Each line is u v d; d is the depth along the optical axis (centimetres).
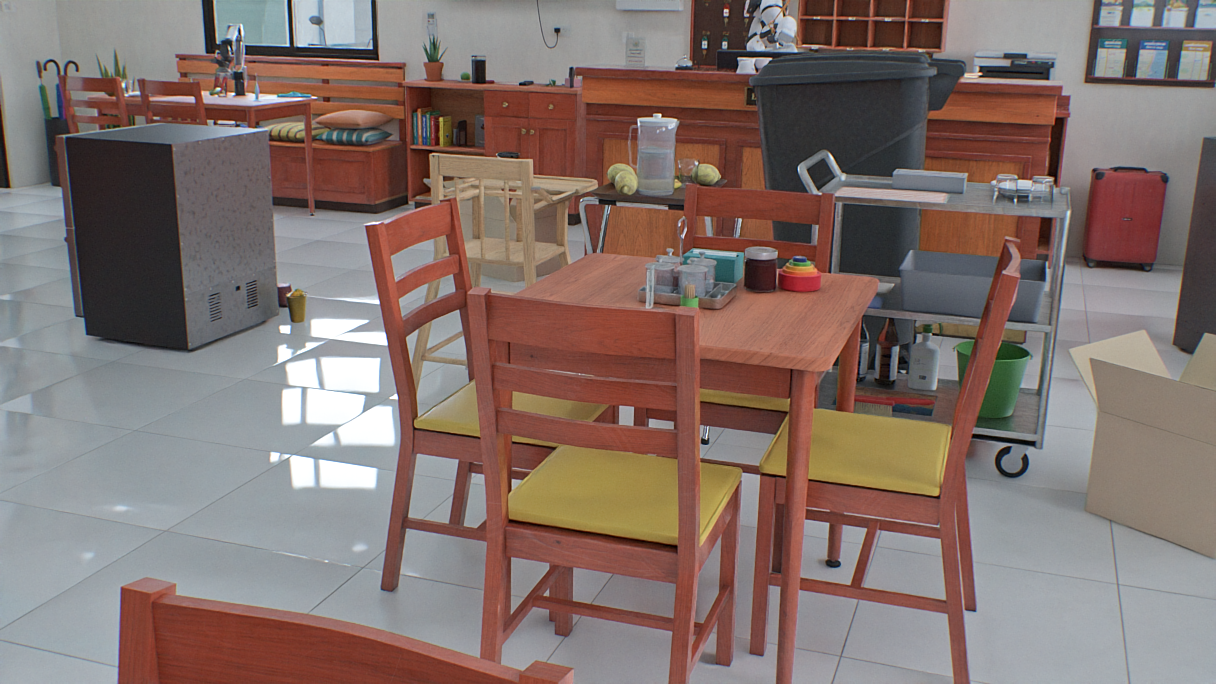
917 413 383.8
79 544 316.6
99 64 847.1
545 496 238.0
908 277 370.1
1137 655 272.1
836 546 310.0
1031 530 335.6
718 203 334.9
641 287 281.4
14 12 853.7
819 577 306.0
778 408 296.3
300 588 295.5
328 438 394.8
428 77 779.4
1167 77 660.0
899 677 261.5
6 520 330.0
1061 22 671.6
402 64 803.4
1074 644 276.3
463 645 271.0
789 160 444.0
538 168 759.7
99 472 363.7
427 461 377.0
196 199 475.5
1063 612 290.7
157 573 301.7
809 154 441.3
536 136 754.0
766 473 259.1
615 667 263.3
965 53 691.9
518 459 274.4
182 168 466.0
